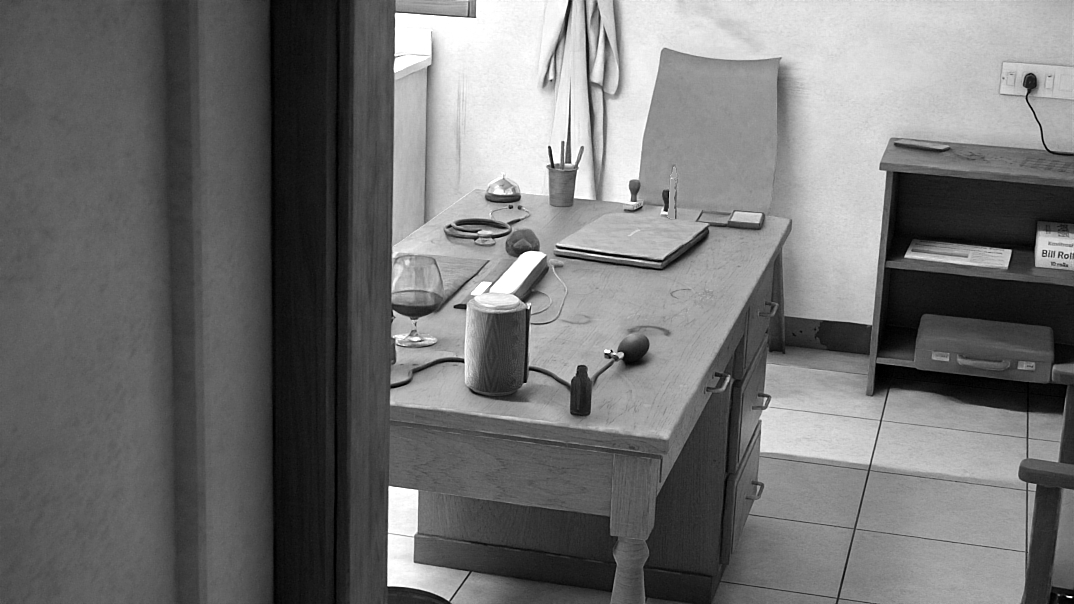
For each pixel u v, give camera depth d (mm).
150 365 971
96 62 878
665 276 3582
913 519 4381
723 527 3850
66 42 848
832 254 5582
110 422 932
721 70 5456
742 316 3406
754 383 3947
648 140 5508
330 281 1060
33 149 829
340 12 1017
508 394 2868
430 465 2869
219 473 1026
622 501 2787
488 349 2825
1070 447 3364
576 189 5630
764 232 3961
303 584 1117
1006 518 4407
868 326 5611
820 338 5662
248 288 1039
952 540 4266
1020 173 4968
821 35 5416
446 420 2796
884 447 4851
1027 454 4839
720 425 3768
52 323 863
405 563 4034
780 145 5535
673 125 5495
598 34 5541
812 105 5477
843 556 4155
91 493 920
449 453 2855
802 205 5566
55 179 851
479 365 2838
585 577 3933
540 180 5767
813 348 5676
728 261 3711
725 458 3787
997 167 5036
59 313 868
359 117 1044
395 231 5607
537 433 2762
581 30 5508
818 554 4161
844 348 5650
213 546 1029
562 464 2808
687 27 5514
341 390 1080
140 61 922
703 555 3855
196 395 998
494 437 2796
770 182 5402
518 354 2845
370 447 1126
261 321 1063
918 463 4745
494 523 3965
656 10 5525
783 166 5550
